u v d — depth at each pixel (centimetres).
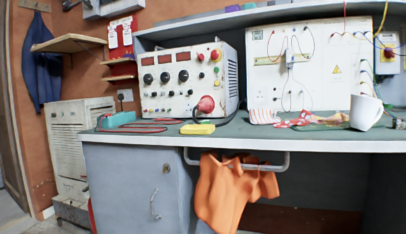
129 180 78.6
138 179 76.9
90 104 139.8
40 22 161.5
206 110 87.0
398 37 84.5
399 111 78.5
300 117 77.4
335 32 83.2
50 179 178.4
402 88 92.7
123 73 153.8
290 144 53.8
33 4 157.8
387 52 86.5
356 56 87.2
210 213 65.2
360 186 104.9
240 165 65.2
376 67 90.6
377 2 75.2
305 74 96.4
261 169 62.8
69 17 168.8
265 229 132.8
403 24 85.3
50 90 167.4
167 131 73.5
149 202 76.6
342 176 107.9
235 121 83.4
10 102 157.0
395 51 85.8
